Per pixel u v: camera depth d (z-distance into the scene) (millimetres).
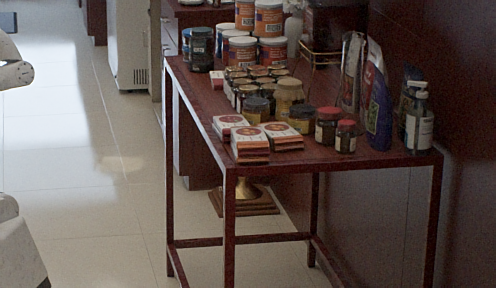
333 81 3740
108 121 6397
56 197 5291
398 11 3384
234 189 2997
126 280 4425
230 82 3512
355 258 3998
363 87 3274
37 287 4143
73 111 6597
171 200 4318
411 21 3277
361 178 3866
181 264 4197
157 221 4987
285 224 4922
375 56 3194
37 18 9044
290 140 3069
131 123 6352
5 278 3943
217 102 3540
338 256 4220
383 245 3669
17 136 6176
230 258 3075
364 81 3269
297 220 4837
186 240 4405
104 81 7205
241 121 3213
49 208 5162
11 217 4082
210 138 3207
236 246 4711
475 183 2880
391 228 3576
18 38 8396
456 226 3027
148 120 6398
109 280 4428
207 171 5300
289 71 3530
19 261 4025
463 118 2933
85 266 4557
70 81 7223
